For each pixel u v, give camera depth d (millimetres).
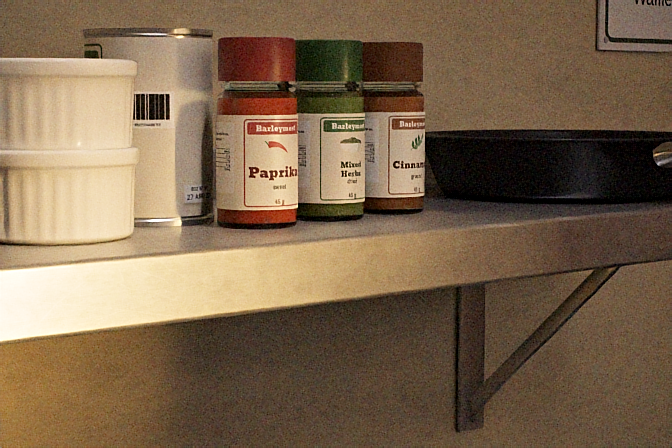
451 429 1226
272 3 1069
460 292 1215
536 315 1287
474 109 1217
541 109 1272
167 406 1033
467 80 1209
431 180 1171
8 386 949
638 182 996
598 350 1348
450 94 1197
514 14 1241
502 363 1262
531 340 1175
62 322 670
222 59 816
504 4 1232
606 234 927
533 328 1286
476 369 1232
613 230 931
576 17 1295
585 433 1344
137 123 823
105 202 742
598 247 922
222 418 1066
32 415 962
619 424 1377
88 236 737
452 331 1219
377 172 906
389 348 1172
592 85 1316
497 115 1236
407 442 1193
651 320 1398
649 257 958
